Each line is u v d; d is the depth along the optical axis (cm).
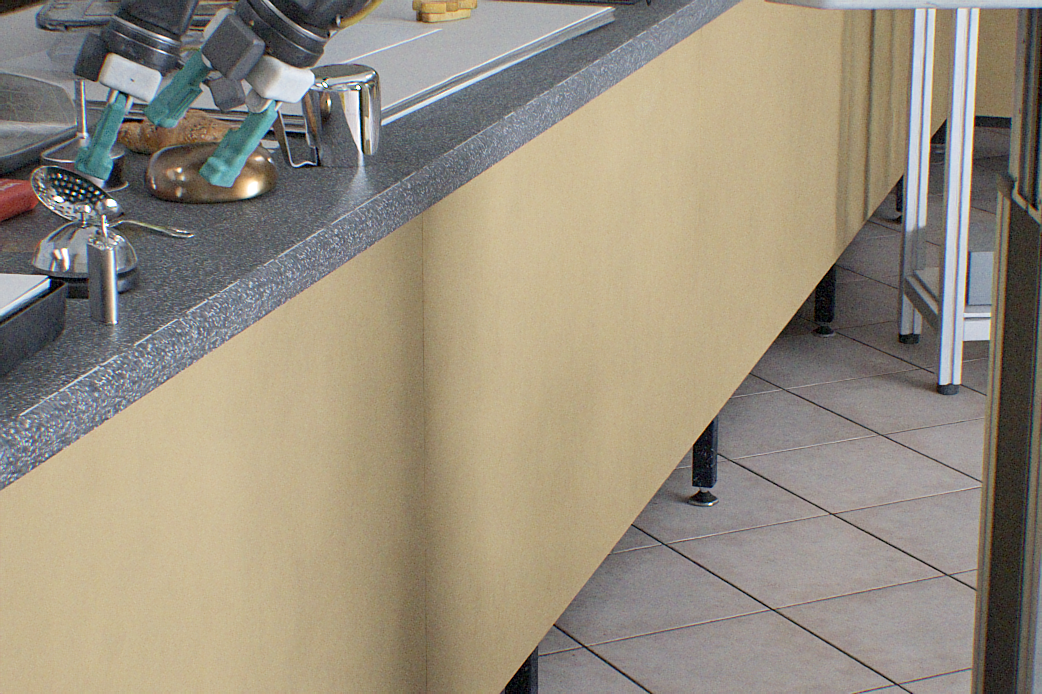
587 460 322.9
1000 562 233.7
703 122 369.5
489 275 277.0
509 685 324.3
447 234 262.1
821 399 475.6
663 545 402.1
